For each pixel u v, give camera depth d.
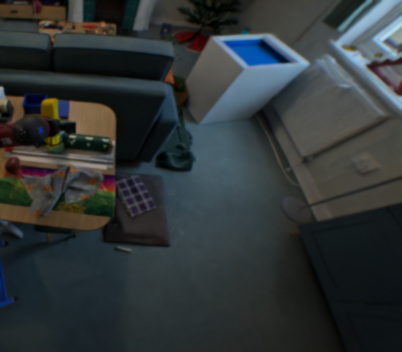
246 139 1.964
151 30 3.069
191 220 1.544
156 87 1.101
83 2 2.843
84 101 1.194
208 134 1.988
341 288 1.103
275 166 1.804
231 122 2.079
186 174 1.751
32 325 1.204
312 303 1.254
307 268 1.363
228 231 1.500
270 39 1.709
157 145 1.482
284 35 2.003
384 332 0.911
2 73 1.155
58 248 1.437
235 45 1.774
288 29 1.962
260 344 1.150
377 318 0.942
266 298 1.273
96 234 1.489
